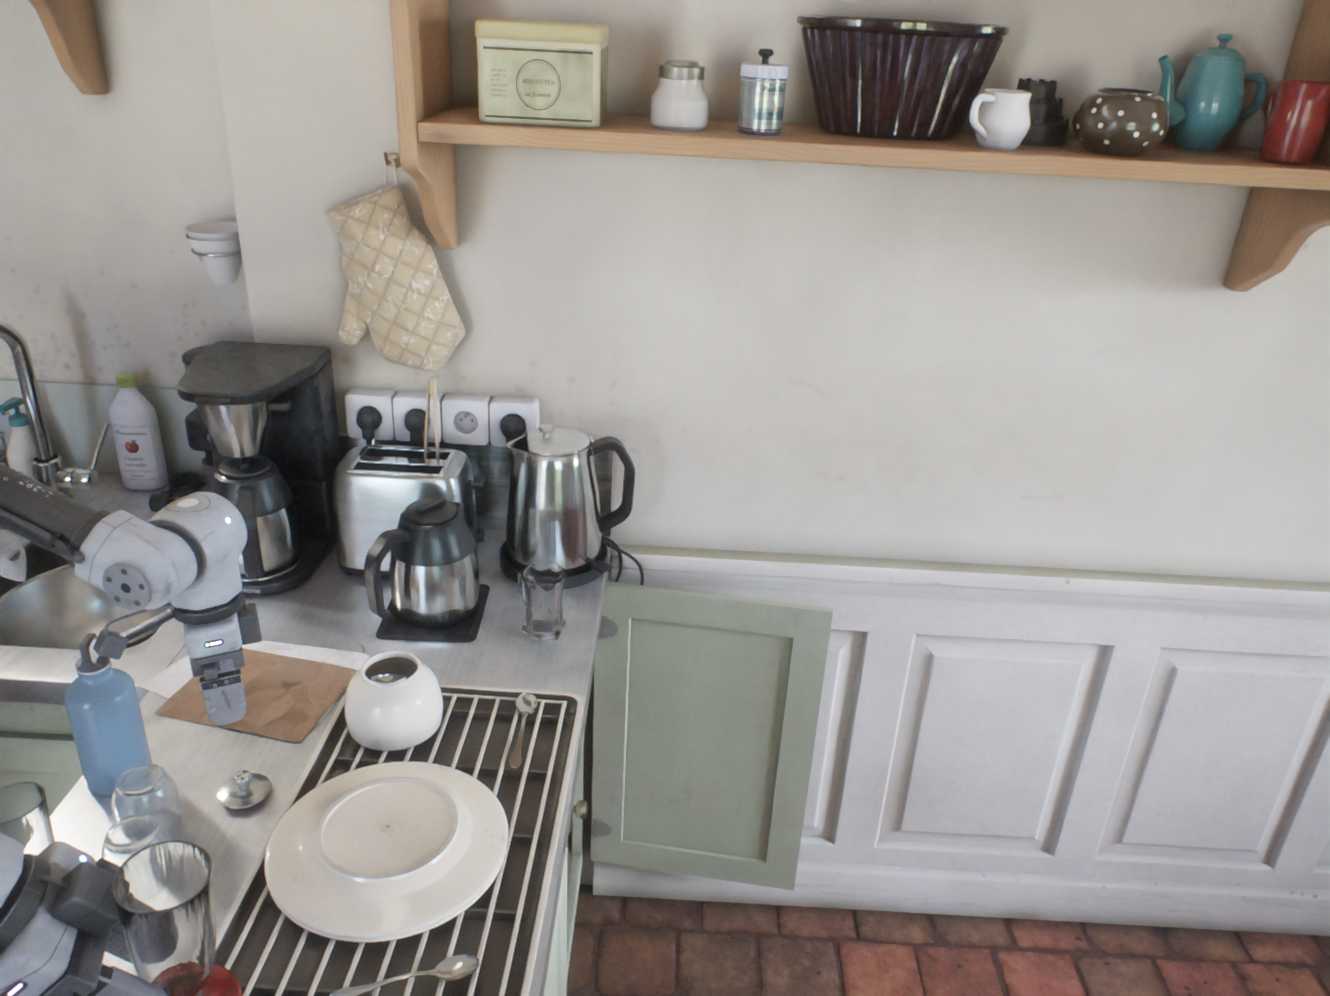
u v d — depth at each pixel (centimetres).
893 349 168.9
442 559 150.9
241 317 184.1
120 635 107.1
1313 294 163.1
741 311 166.8
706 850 207.4
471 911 106.1
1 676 140.4
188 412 191.8
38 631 169.9
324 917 102.4
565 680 145.6
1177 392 170.8
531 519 163.9
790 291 165.1
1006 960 211.3
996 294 164.4
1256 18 146.0
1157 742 200.4
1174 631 188.8
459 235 162.6
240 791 121.2
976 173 156.4
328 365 167.1
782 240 161.6
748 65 134.8
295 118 155.5
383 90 153.5
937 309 165.8
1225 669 192.7
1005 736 200.7
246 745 130.2
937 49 134.0
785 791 197.2
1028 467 177.5
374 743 125.8
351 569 167.4
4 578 166.7
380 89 153.4
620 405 174.6
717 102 152.9
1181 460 176.2
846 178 157.2
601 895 221.5
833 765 206.0
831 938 214.6
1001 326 166.7
